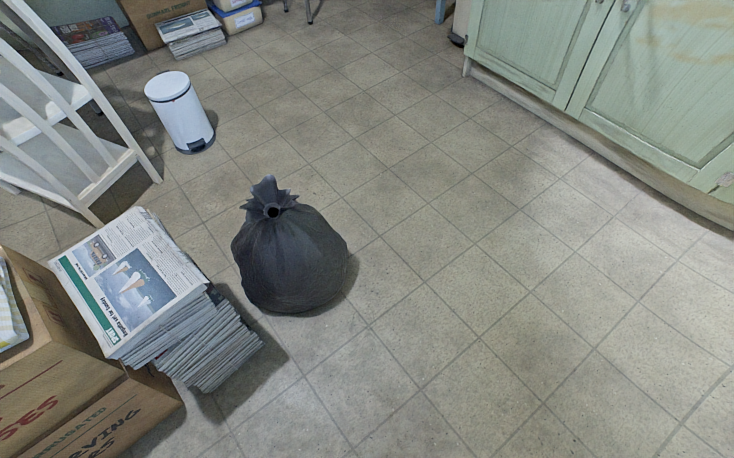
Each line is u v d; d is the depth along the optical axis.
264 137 1.670
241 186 1.513
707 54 1.075
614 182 1.445
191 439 1.009
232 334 0.976
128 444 0.996
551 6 1.312
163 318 0.735
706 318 1.137
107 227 0.852
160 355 0.819
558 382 1.052
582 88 1.382
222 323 0.907
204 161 1.602
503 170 1.502
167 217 1.440
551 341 1.117
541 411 1.012
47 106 1.160
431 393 1.051
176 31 1.976
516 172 1.493
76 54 1.989
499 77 1.729
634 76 1.221
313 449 0.986
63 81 1.234
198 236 1.384
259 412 1.042
